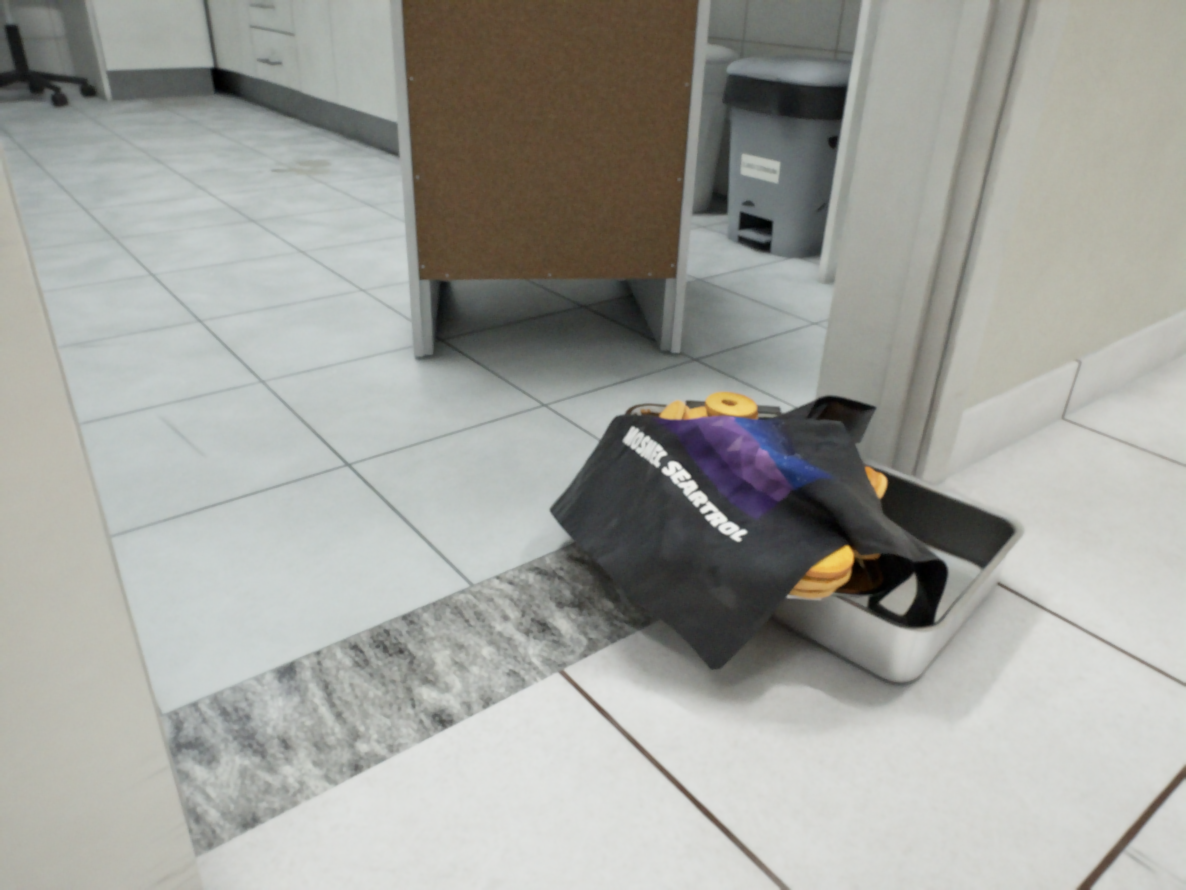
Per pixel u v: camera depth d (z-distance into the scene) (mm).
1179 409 1321
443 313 1576
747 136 1923
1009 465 1150
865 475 847
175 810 515
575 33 1199
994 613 880
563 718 738
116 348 1390
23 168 2487
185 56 3702
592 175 1293
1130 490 1104
